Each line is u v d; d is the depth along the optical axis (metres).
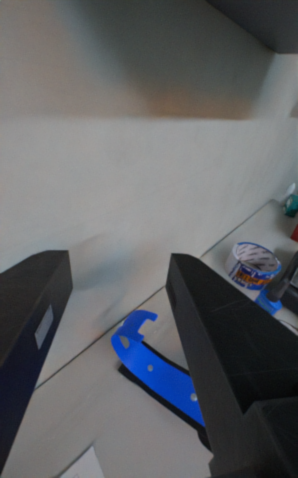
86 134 0.121
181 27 0.129
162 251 0.293
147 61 0.124
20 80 0.087
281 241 0.547
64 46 0.092
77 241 0.161
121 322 0.308
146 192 0.192
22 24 0.079
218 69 0.175
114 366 0.258
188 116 0.179
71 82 0.101
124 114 0.132
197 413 0.199
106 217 0.171
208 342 0.055
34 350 0.058
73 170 0.127
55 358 0.232
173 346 0.287
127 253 0.225
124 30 0.106
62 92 0.101
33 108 0.096
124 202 0.177
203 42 0.148
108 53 0.106
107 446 0.200
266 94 0.269
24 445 0.195
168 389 0.224
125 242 0.211
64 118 0.107
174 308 0.090
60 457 0.191
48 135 0.106
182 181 0.230
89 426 0.210
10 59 0.082
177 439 0.210
